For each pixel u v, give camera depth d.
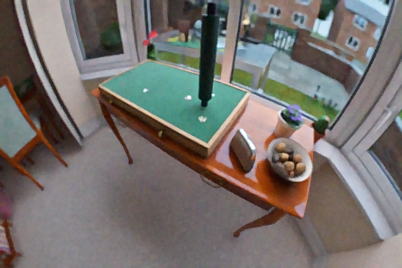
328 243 0.609
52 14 0.586
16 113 0.564
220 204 1.027
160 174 1.172
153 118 0.492
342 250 0.494
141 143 1.377
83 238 0.720
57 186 0.945
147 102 0.555
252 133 0.540
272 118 0.607
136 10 0.868
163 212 0.961
